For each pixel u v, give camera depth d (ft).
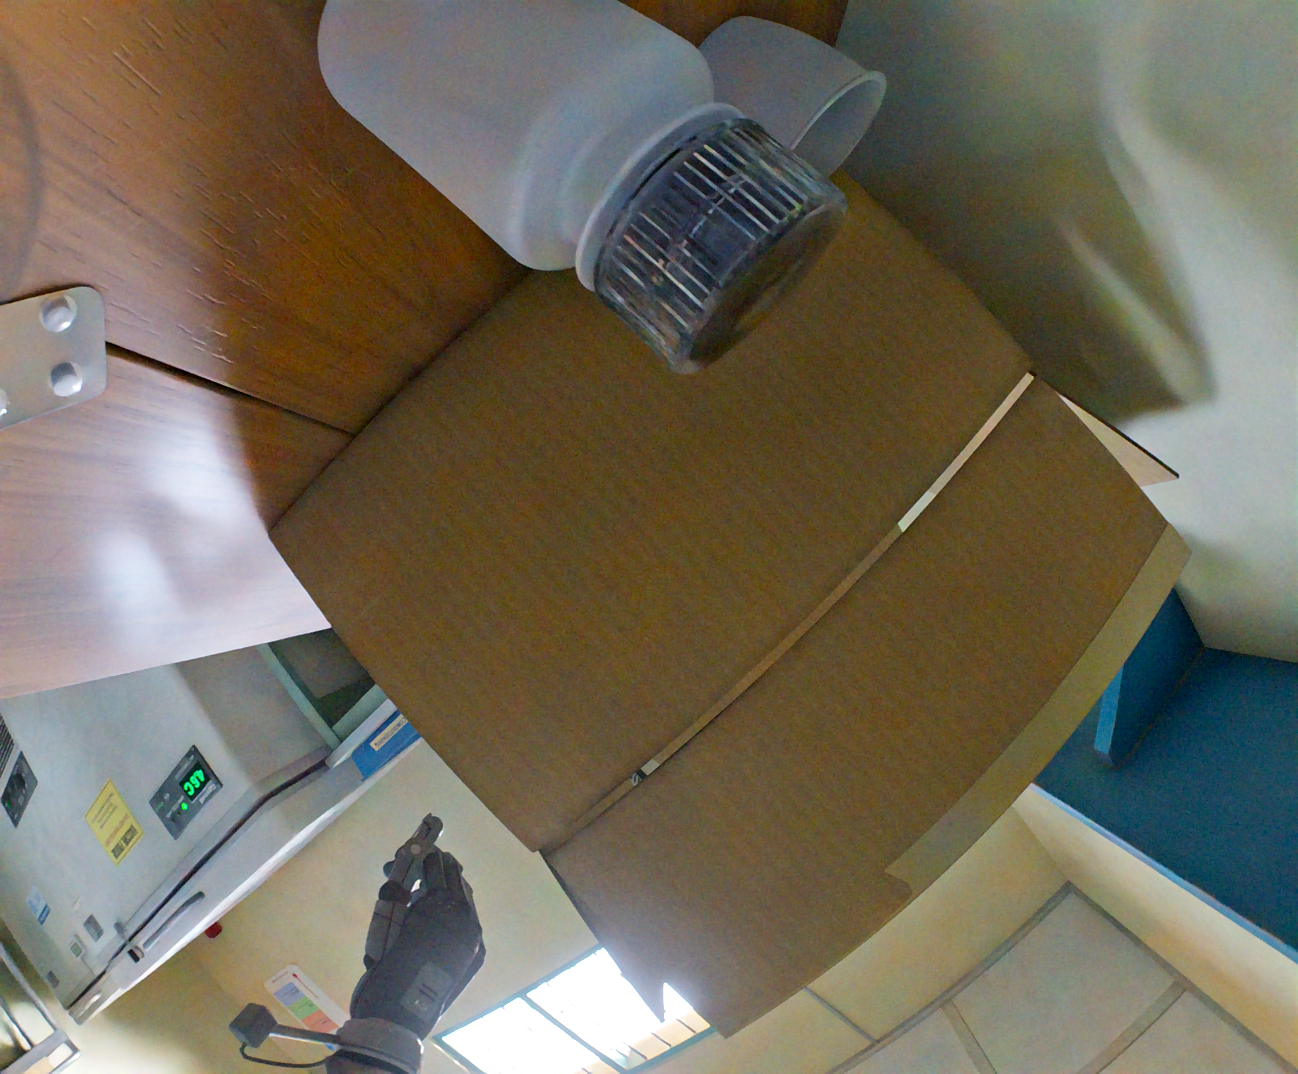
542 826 0.724
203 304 0.398
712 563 0.737
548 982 5.053
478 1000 5.001
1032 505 0.696
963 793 0.639
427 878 1.243
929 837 0.635
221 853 2.705
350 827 5.195
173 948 2.769
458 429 0.765
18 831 2.920
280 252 0.425
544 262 0.326
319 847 5.218
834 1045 4.639
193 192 0.309
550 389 0.762
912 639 0.696
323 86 0.319
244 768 2.753
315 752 3.382
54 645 0.505
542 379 0.764
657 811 0.711
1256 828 0.557
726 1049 4.746
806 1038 4.676
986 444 0.725
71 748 2.857
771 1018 4.730
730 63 0.545
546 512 0.751
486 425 0.763
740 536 0.738
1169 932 2.346
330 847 5.207
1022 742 0.635
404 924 1.102
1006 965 4.316
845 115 0.655
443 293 0.671
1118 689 1.005
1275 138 0.302
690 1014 5.232
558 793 0.726
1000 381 0.728
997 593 0.685
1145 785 0.879
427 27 0.230
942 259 1.042
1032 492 0.699
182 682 2.795
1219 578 0.834
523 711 0.735
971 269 0.989
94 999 2.896
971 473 0.721
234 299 0.423
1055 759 1.207
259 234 0.391
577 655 0.737
